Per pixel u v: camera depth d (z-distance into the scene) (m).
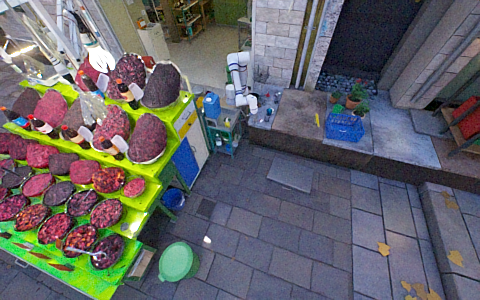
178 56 5.039
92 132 1.932
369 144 2.407
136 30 4.025
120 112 1.829
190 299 1.887
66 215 1.711
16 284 1.987
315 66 2.764
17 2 1.290
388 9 2.478
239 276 1.999
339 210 2.416
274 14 2.426
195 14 5.655
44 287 1.967
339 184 2.642
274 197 2.541
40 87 2.112
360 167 2.689
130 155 1.713
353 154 2.535
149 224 2.346
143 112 1.820
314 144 2.635
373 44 2.826
